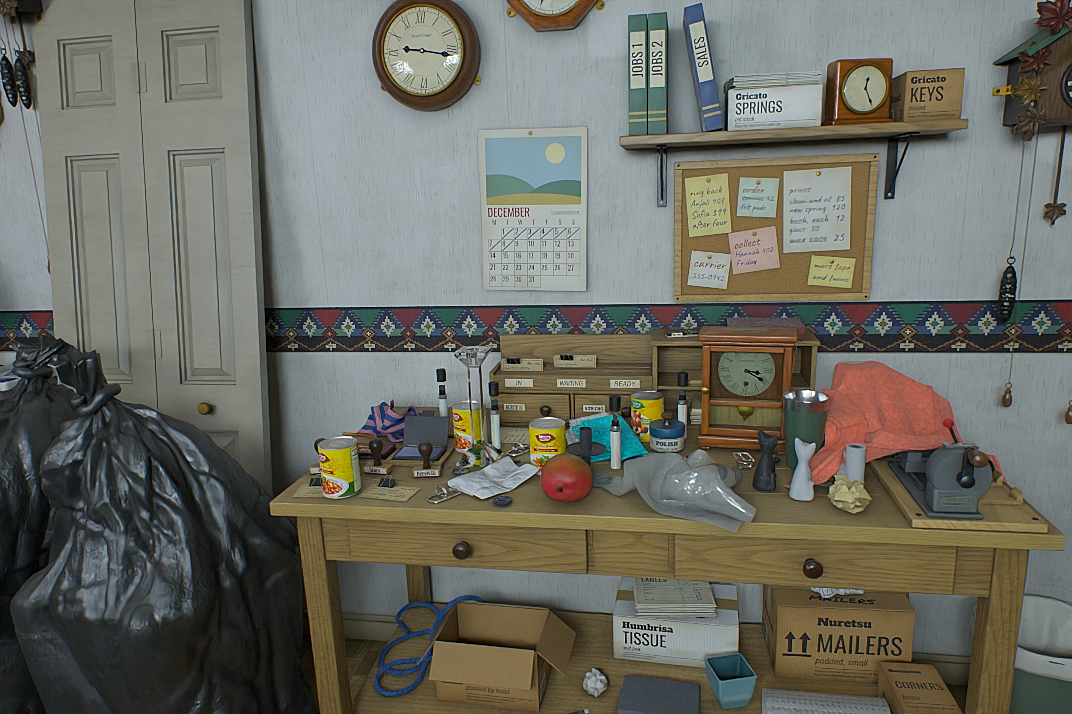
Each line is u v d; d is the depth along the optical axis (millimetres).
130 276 1970
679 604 1775
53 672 1469
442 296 1976
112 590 1386
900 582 1281
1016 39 1606
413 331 2014
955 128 1498
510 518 1365
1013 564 1250
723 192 1777
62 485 1457
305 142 1943
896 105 1585
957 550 1268
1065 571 1855
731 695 1612
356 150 1924
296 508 1443
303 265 2026
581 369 1856
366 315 2028
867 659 1690
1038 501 1826
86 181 1971
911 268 1752
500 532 1397
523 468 1519
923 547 1260
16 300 2218
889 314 1785
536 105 1817
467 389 2026
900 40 1645
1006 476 1826
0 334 2256
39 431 1622
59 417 1693
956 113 1518
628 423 1796
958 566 1274
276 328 2086
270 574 1631
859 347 1816
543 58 1789
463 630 1844
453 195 1907
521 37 1786
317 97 1910
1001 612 1273
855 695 1667
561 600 2128
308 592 1520
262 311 1936
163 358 1974
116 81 1927
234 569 1536
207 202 1912
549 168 1842
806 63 1690
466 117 1854
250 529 1582
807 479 1356
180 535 1422
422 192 1919
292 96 1921
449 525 1413
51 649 1465
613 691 1712
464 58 1776
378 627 2254
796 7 1667
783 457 1576
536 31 1767
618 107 1784
